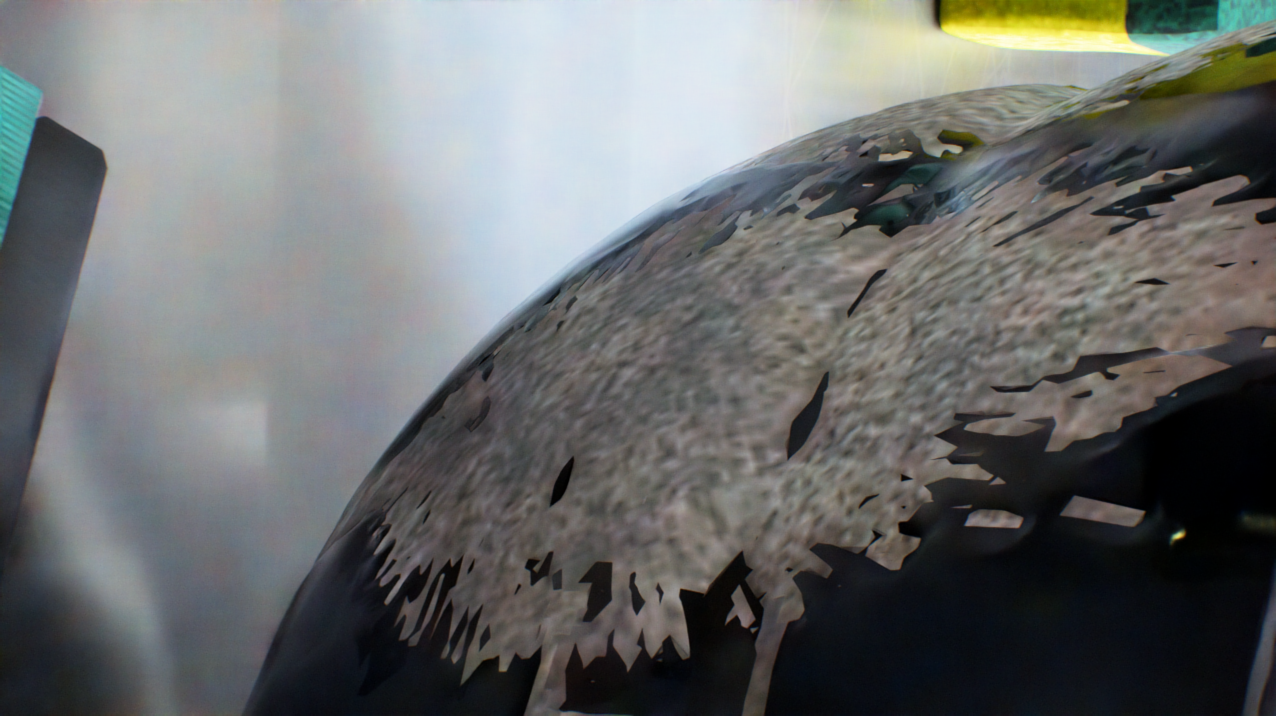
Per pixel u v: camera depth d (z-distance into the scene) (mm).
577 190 259
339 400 232
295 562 228
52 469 204
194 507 217
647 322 186
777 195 194
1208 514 152
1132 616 151
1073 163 181
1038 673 152
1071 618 153
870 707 157
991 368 167
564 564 174
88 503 207
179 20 212
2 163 70
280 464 225
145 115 210
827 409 174
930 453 165
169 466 214
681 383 179
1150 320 163
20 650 203
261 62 221
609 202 264
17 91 73
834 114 301
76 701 208
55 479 204
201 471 217
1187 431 156
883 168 192
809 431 174
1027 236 175
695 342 182
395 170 236
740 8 282
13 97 73
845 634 161
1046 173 182
